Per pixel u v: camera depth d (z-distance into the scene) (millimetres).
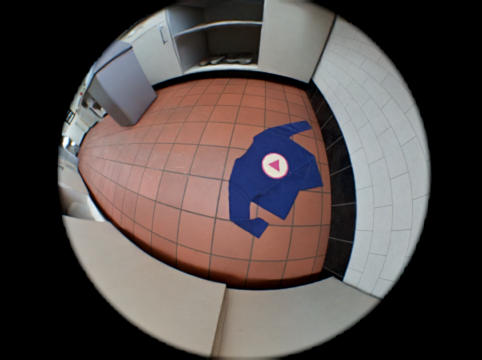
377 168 170
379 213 138
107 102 214
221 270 309
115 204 348
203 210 382
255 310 122
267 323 74
